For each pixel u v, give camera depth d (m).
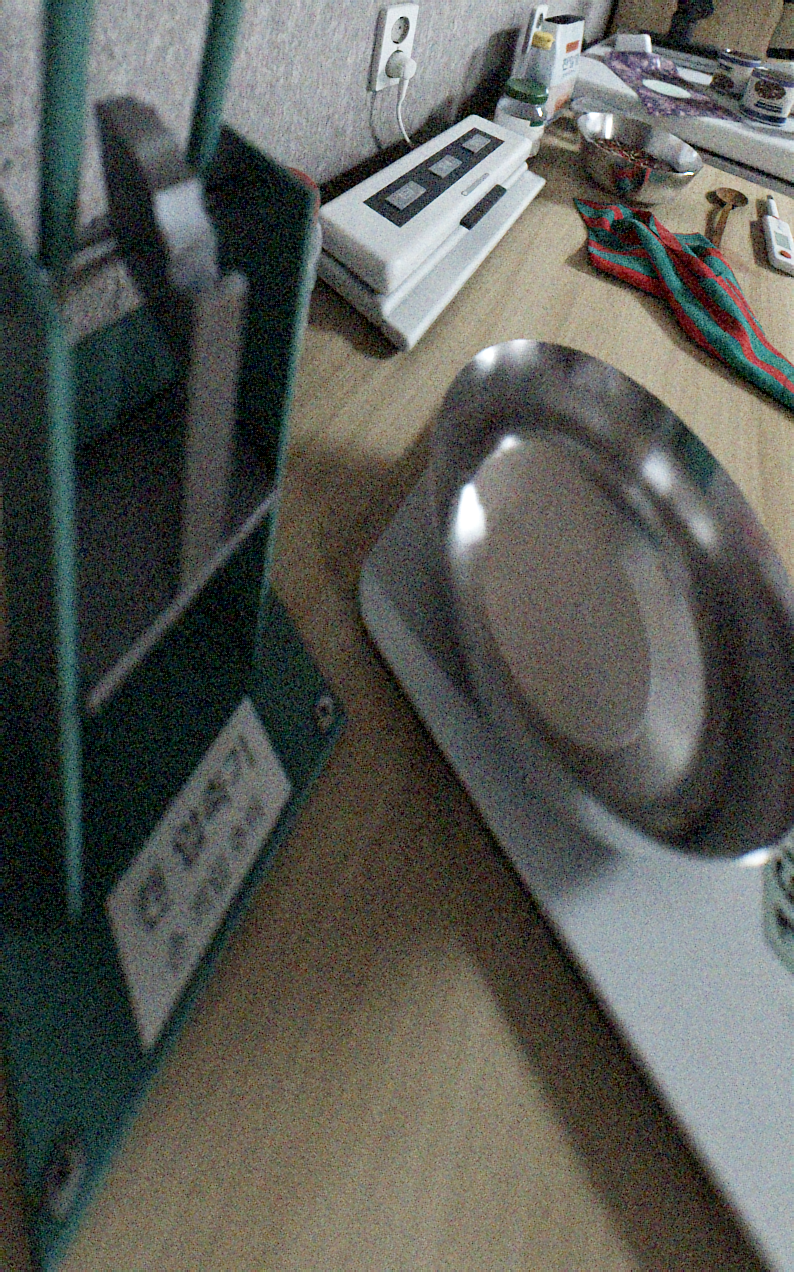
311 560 0.265
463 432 0.293
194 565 0.154
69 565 0.120
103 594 0.153
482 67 0.872
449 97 0.794
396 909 0.177
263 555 0.205
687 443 0.276
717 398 0.398
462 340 0.416
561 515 0.288
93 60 0.323
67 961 0.158
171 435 0.198
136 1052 0.147
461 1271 0.131
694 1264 0.135
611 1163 0.145
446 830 0.193
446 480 0.273
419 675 0.221
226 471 0.154
